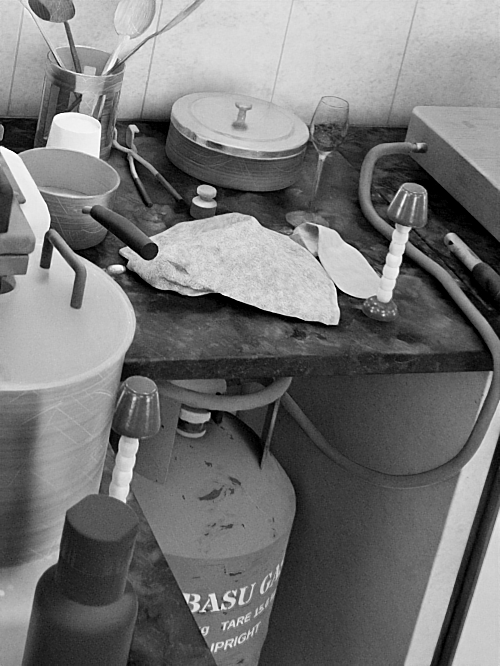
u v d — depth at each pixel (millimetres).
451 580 2022
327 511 2276
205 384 2022
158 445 1974
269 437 2031
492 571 2010
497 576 2016
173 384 1944
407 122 2443
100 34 2239
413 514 2053
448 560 2007
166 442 1968
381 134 2404
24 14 2195
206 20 2276
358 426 2199
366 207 2121
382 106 2418
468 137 2214
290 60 2341
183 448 2034
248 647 2073
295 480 2376
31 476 1148
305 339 1804
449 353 1830
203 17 2273
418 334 1854
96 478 1219
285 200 2137
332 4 2323
